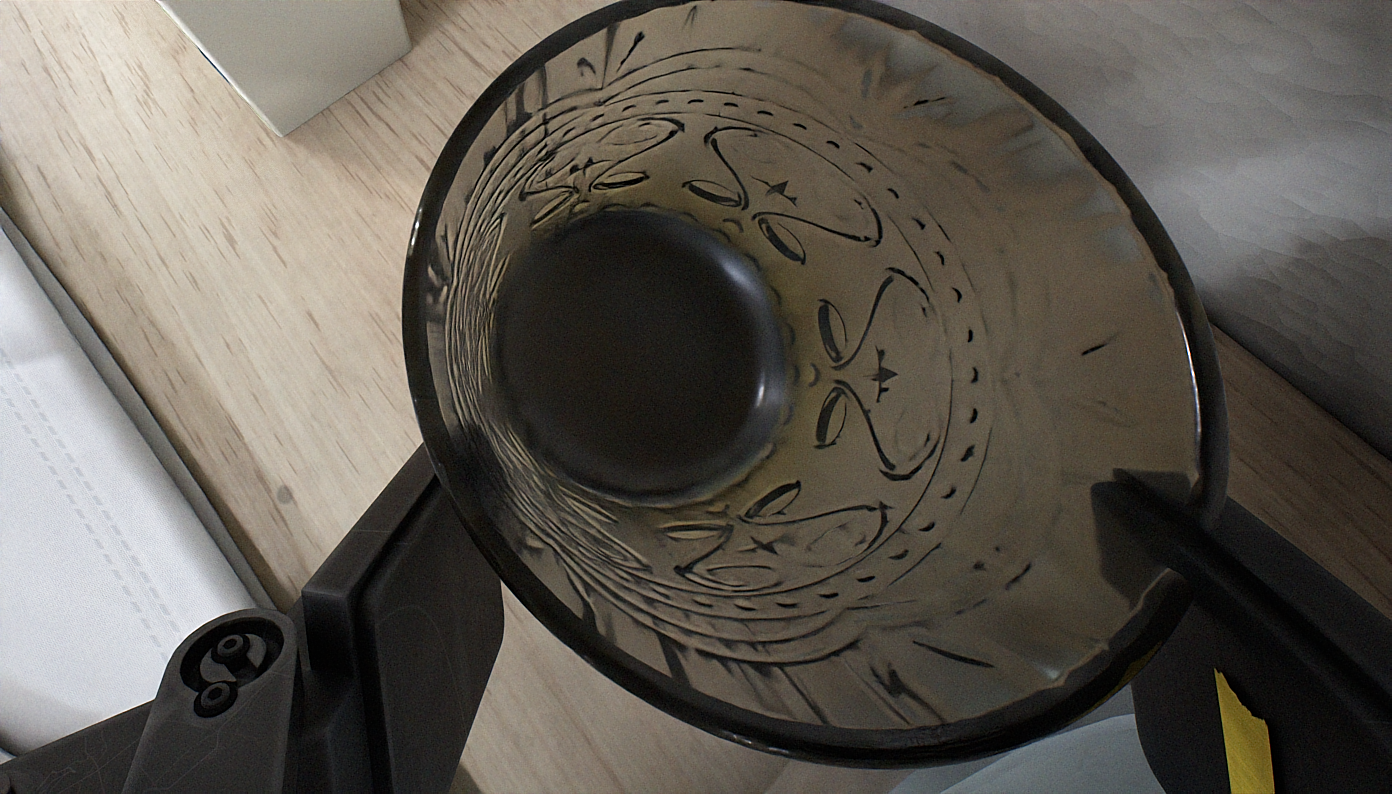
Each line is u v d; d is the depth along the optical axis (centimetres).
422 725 7.6
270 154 19.7
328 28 16.7
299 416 17.4
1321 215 13.0
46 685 15.8
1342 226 12.9
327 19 16.4
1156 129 14.3
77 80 21.2
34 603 16.3
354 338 17.9
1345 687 5.1
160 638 15.8
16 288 18.7
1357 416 15.0
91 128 20.7
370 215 18.8
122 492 16.8
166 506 16.5
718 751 14.4
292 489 16.9
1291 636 5.5
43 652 16.0
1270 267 14.4
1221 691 6.2
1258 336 15.6
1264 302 14.9
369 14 17.3
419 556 7.9
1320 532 14.5
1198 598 6.4
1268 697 5.7
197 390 17.9
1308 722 5.3
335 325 18.0
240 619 7.1
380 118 19.7
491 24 20.2
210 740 5.7
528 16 20.1
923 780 8.5
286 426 17.4
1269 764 5.7
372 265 18.4
